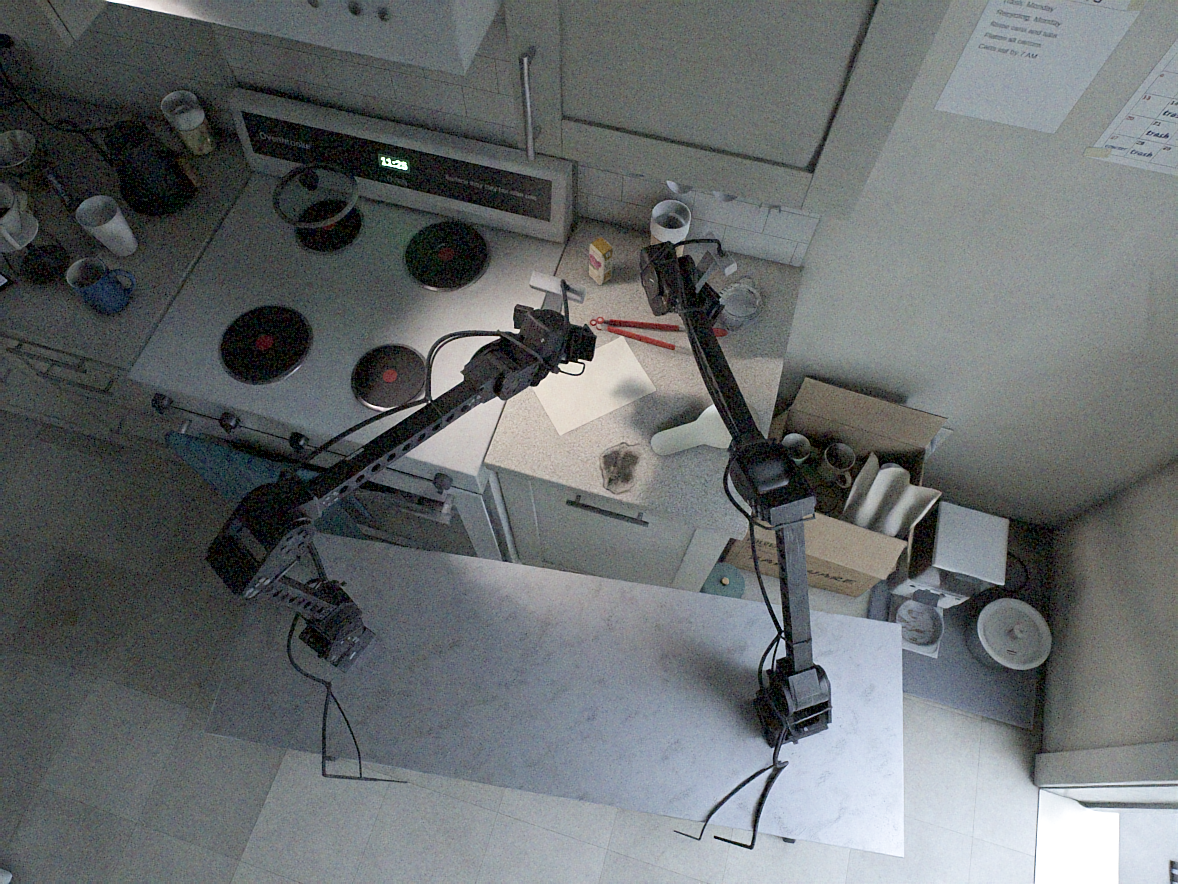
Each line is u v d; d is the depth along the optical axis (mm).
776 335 1578
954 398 1914
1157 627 1770
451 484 1514
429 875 1979
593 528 1763
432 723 1415
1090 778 1832
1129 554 1947
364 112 1617
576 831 2019
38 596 2288
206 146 1775
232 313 1616
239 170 1772
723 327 1586
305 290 1640
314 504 1016
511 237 1695
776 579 2297
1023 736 2110
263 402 1528
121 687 2178
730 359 1554
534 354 1182
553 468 1457
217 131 1817
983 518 2020
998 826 2018
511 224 1664
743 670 1451
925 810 2035
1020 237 1417
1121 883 1961
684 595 1511
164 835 2020
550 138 1108
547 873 1979
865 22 835
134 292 1632
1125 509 2015
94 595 2288
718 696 1431
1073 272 1453
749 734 1404
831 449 2060
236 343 1576
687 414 1503
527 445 1477
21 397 2246
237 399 1531
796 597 1188
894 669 1450
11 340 1770
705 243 1409
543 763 1385
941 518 2019
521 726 1412
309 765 2090
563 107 1061
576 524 1773
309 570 1536
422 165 1608
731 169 1061
